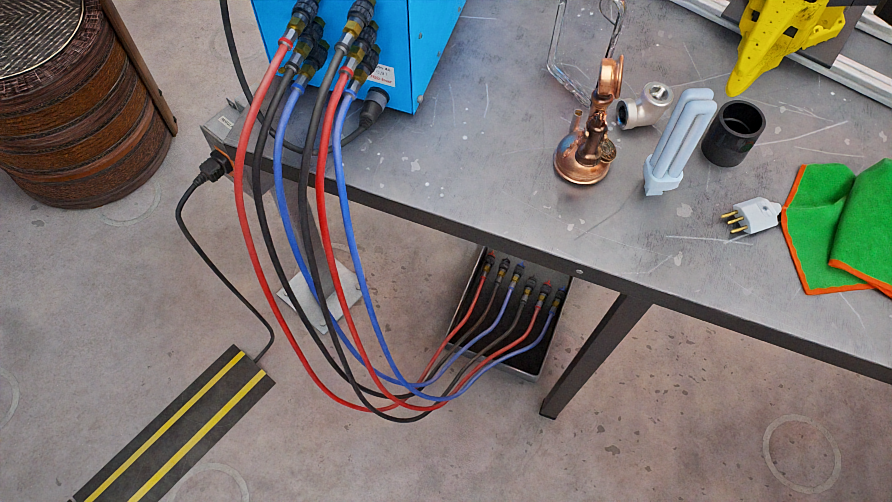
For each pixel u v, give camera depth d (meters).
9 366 1.382
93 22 1.284
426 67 0.759
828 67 0.794
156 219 1.539
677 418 1.367
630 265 0.700
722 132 0.718
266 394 1.369
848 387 1.404
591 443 1.341
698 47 0.834
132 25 1.793
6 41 1.258
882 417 1.378
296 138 0.760
